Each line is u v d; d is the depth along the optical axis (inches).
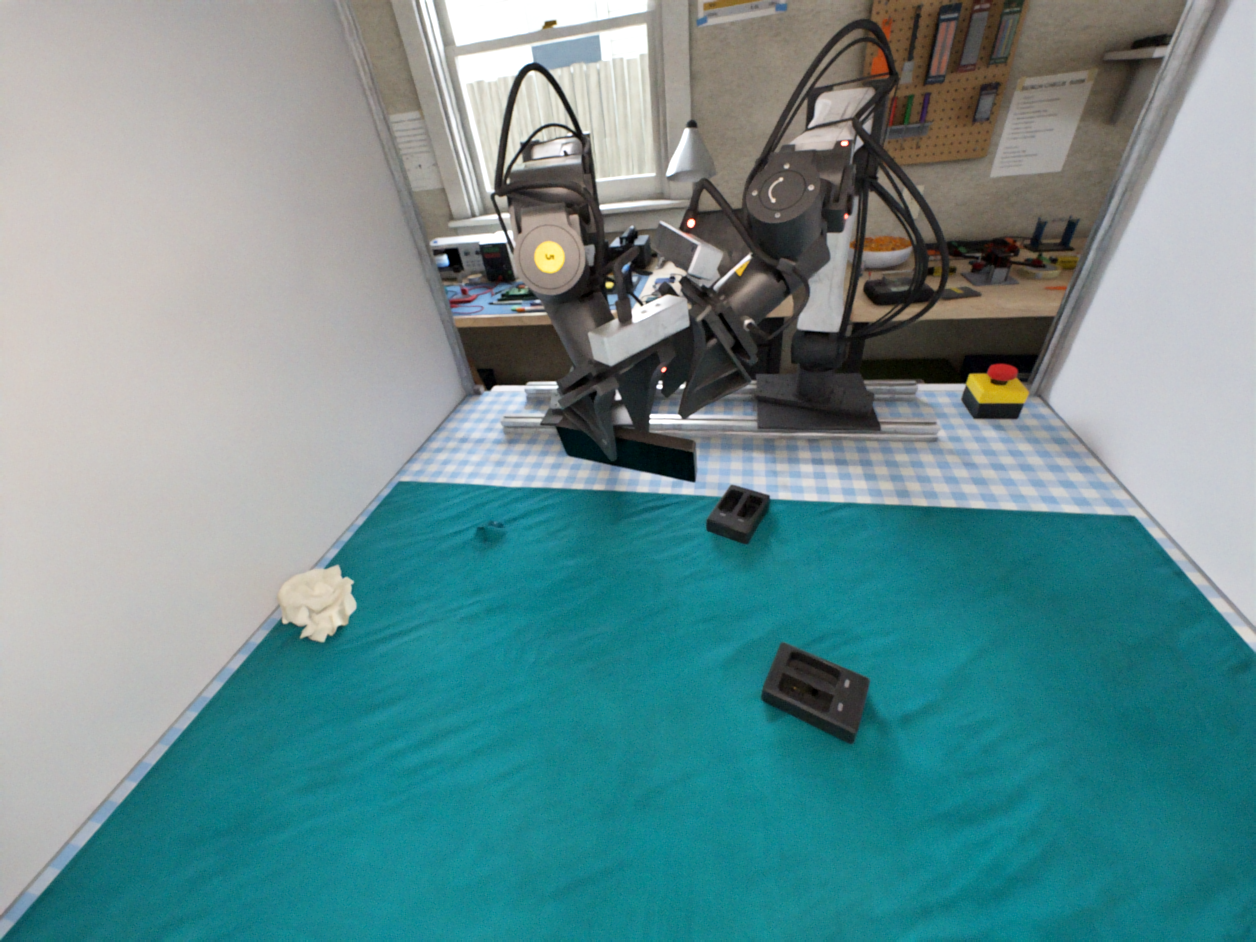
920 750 18.09
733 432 35.08
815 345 31.50
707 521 27.69
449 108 78.30
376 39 74.50
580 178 17.27
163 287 21.50
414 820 18.15
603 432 20.12
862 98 22.06
